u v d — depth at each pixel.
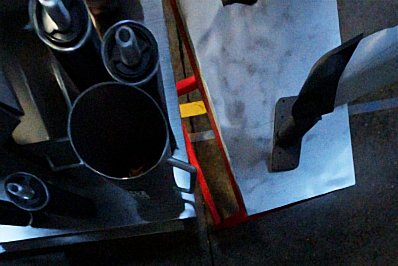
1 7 0.246
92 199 0.348
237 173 0.391
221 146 0.397
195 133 0.894
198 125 0.881
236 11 0.298
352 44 0.205
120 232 0.913
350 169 0.379
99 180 0.335
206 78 0.332
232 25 0.304
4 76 0.180
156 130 0.211
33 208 0.248
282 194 0.403
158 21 0.251
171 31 0.758
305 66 0.320
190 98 0.842
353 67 0.205
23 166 0.294
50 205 0.254
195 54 0.321
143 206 0.350
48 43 0.182
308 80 0.240
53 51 0.189
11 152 0.253
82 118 0.182
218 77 0.331
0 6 0.245
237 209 1.027
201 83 0.353
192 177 0.219
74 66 0.200
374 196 0.972
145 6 0.246
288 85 0.331
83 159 0.189
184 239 1.108
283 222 1.045
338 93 0.231
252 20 0.301
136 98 0.173
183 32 0.330
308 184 0.393
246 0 0.180
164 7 0.732
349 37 0.744
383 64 0.194
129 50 0.173
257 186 0.399
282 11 0.296
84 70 0.205
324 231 1.055
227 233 1.083
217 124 0.363
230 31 0.307
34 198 0.243
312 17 0.297
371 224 1.029
